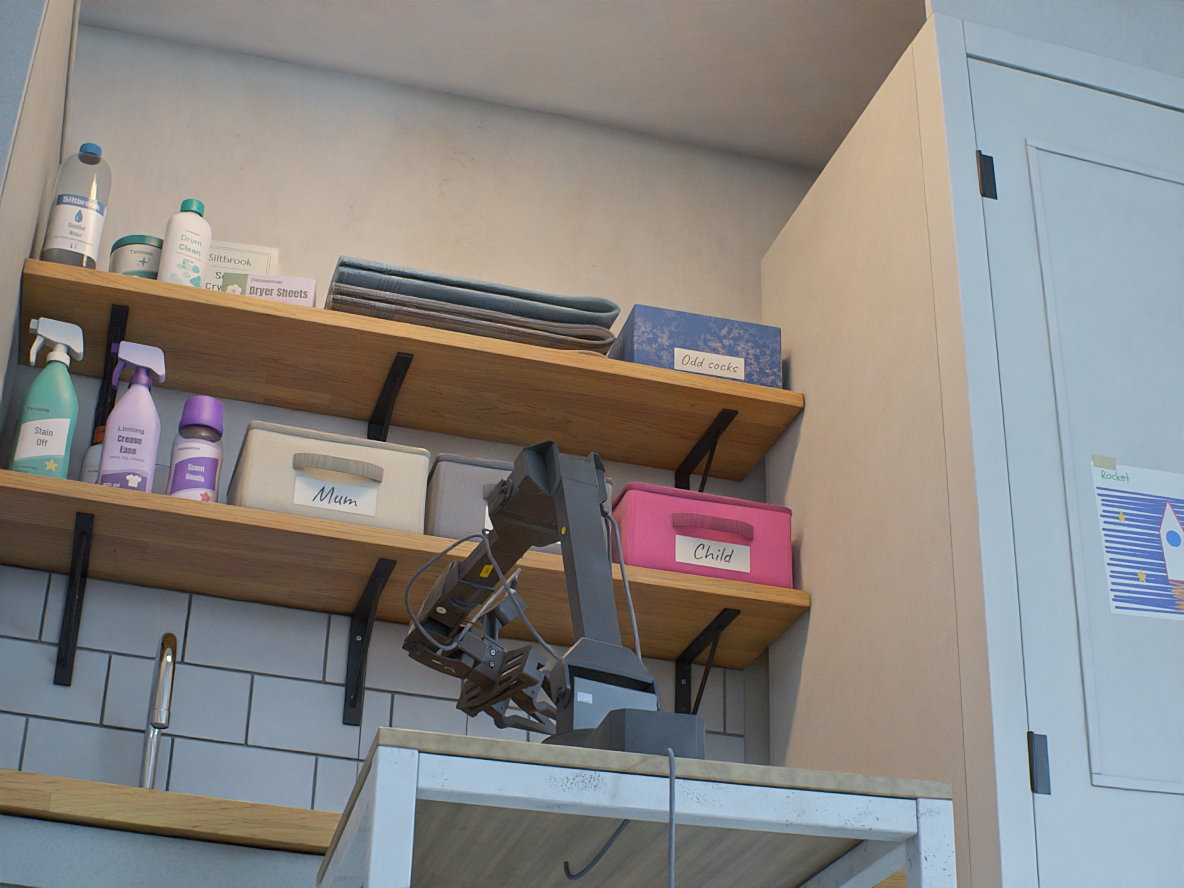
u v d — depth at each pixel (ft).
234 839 6.034
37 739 7.932
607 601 5.860
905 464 7.669
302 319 8.318
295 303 8.450
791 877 5.603
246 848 6.060
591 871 5.585
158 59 9.768
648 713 4.948
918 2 9.441
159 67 9.747
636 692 5.612
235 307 8.243
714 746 8.888
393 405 8.734
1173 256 7.894
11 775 5.859
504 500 6.289
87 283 8.080
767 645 8.846
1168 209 8.017
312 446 8.078
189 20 9.696
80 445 8.647
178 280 8.283
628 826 5.140
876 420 8.045
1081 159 7.984
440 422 9.141
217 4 9.580
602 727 5.022
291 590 8.407
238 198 9.522
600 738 5.027
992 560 6.865
